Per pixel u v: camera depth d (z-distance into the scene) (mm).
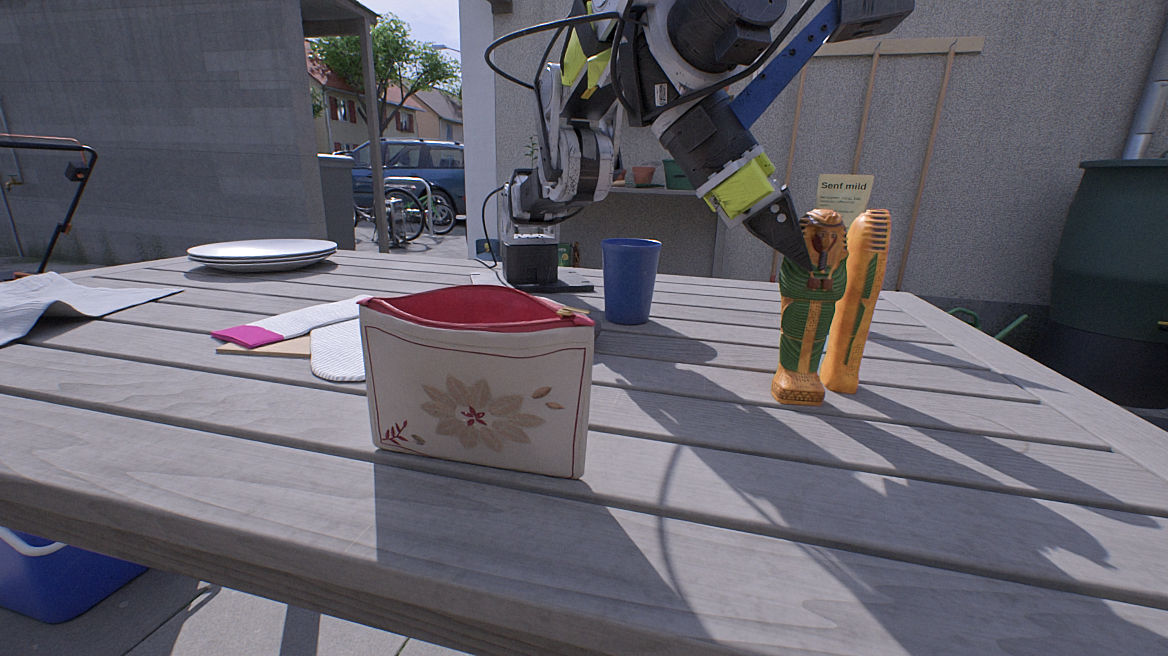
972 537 239
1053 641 185
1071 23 2370
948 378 440
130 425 316
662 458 298
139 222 4134
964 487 288
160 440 300
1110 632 190
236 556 233
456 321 290
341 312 535
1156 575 219
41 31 3854
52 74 3943
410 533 229
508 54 3119
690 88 317
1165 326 2040
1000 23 2440
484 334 234
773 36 2711
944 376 445
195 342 467
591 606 194
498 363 242
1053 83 2449
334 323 511
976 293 2788
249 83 3480
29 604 959
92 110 3934
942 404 387
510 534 231
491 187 3394
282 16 3281
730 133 333
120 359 434
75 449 287
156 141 3847
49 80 3969
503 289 284
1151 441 339
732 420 349
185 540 239
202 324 521
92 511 251
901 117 2655
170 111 3731
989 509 261
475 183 3418
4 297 566
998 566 222
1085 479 291
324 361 416
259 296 642
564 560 216
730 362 462
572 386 256
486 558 216
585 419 262
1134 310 2080
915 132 2657
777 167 2884
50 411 330
